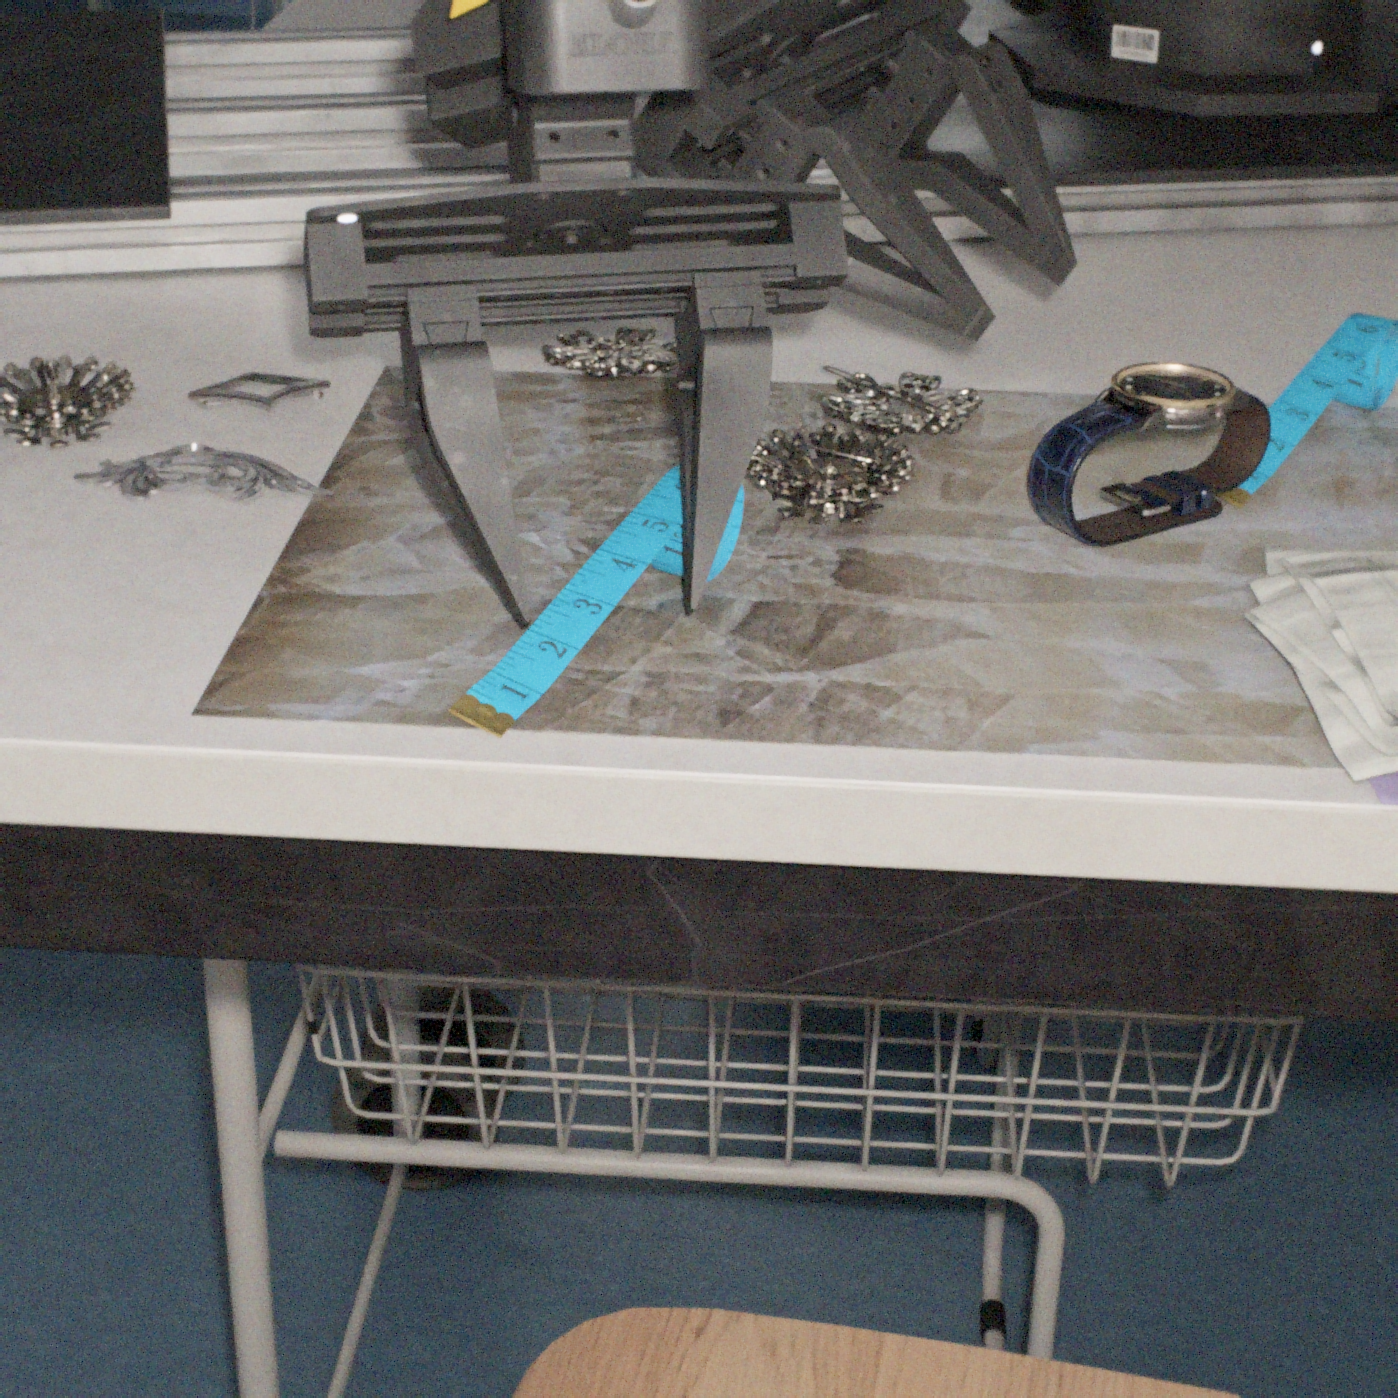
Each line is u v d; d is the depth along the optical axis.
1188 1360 1.738
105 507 0.804
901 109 0.837
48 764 0.663
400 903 0.695
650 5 0.611
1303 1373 1.728
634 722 0.675
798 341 0.963
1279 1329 1.768
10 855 0.697
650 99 0.755
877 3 0.846
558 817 0.660
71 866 0.697
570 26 0.619
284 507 0.807
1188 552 0.785
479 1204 1.879
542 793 0.657
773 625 0.732
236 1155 1.299
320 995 1.479
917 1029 2.096
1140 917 0.681
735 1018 2.106
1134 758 0.662
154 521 0.795
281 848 0.690
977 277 1.041
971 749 0.665
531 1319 1.765
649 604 0.743
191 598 0.743
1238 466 0.814
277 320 0.975
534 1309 1.774
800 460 0.813
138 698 0.684
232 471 0.834
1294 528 0.804
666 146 0.760
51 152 1.052
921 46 0.823
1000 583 0.762
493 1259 1.822
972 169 0.841
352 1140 1.347
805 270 0.719
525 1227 1.856
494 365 0.933
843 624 0.733
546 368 0.931
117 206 0.981
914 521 0.804
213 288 1.010
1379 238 1.105
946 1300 1.791
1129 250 1.080
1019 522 0.805
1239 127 1.127
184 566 0.764
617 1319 1.149
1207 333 0.981
